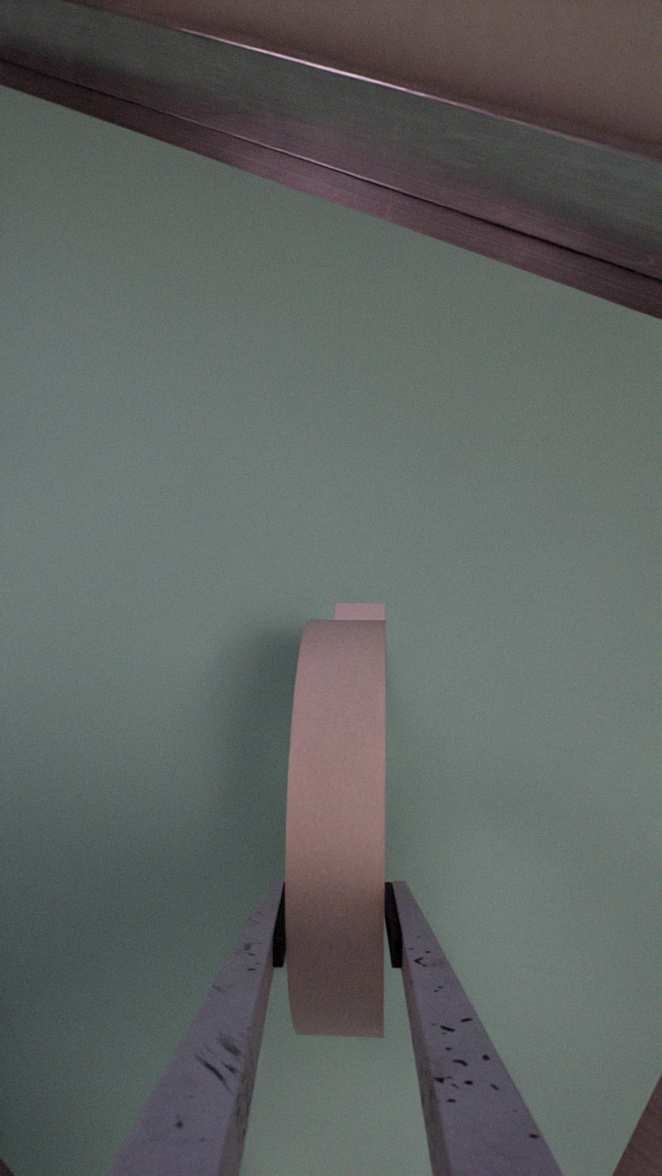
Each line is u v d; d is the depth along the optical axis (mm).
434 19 445
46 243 476
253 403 379
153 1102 99
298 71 492
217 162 531
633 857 243
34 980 228
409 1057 213
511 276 437
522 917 234
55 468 357
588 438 357
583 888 238
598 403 371
